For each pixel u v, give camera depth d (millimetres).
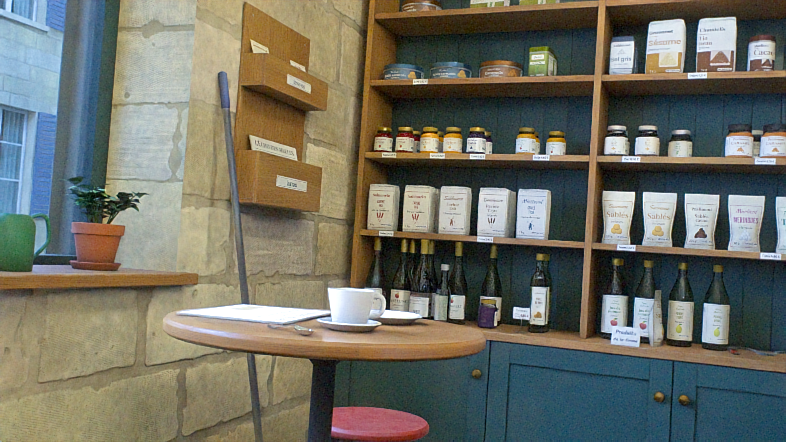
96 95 2215
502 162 2953
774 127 2561
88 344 1856
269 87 2383
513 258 3096
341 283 3146
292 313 1546
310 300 2903
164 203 2180
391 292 3043
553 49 3088
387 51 3254
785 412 2395
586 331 2723
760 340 2748
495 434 2718
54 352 1761
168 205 2175
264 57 2354
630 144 2955
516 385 2709
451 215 2958
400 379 2871
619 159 2720
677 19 2704
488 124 3169
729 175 2819
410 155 3016
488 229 2900
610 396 2590
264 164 2368
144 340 2050
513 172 3118
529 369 2696
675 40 2700
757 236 2602
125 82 2258
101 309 1893
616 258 2782
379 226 3067
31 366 1710
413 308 2874
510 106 3139
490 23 3066
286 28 2617
